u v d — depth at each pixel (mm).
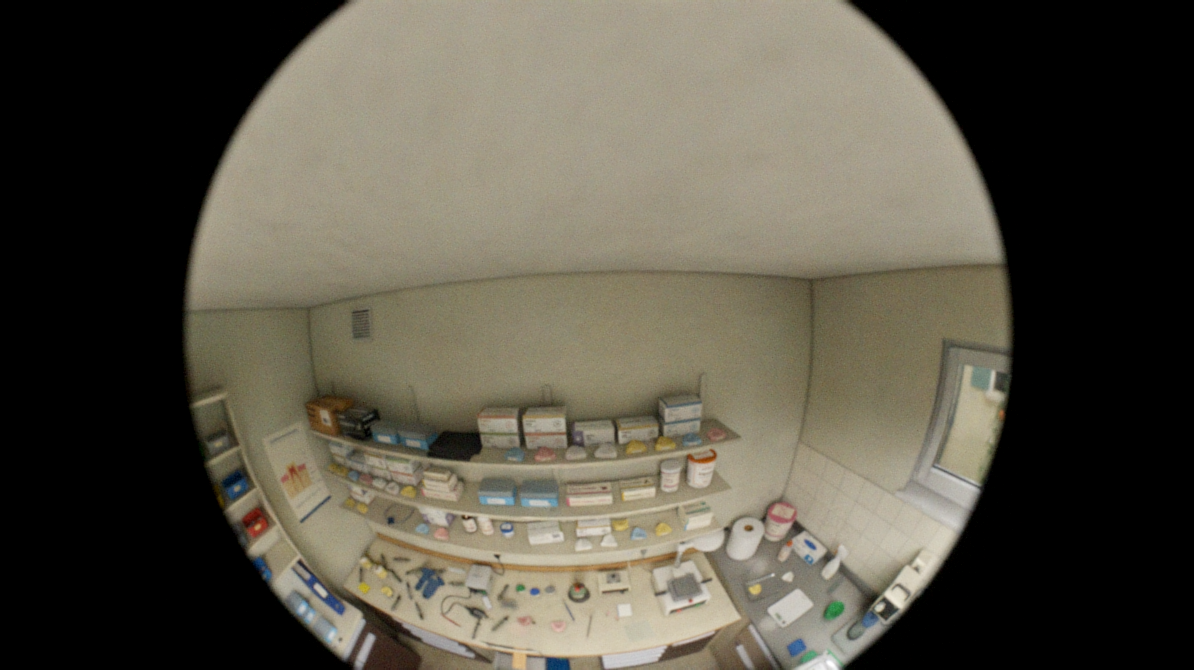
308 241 230
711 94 127
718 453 1112
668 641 530
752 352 1090
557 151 219
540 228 461
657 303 1032
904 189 122
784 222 384
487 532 904
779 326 1098
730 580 787
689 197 334
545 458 820
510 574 1012
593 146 214
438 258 571
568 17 63
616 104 151
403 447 796
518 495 941
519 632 593
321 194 147
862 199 207
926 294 377
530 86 123
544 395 1004
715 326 1062
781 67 74
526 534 950
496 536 909
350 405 874
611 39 83
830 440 920
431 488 829
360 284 671
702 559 1072
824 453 945
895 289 550
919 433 363
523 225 434
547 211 381
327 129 72
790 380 1128
